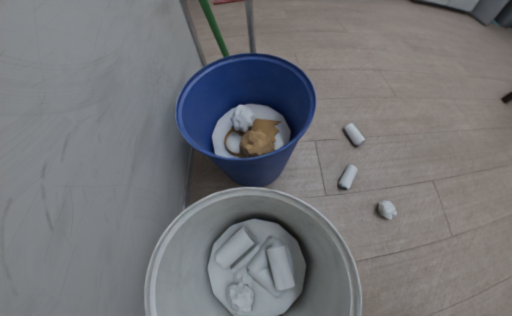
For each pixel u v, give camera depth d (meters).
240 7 1.213
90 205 0.172
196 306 0.235
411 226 0.415
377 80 0.710
